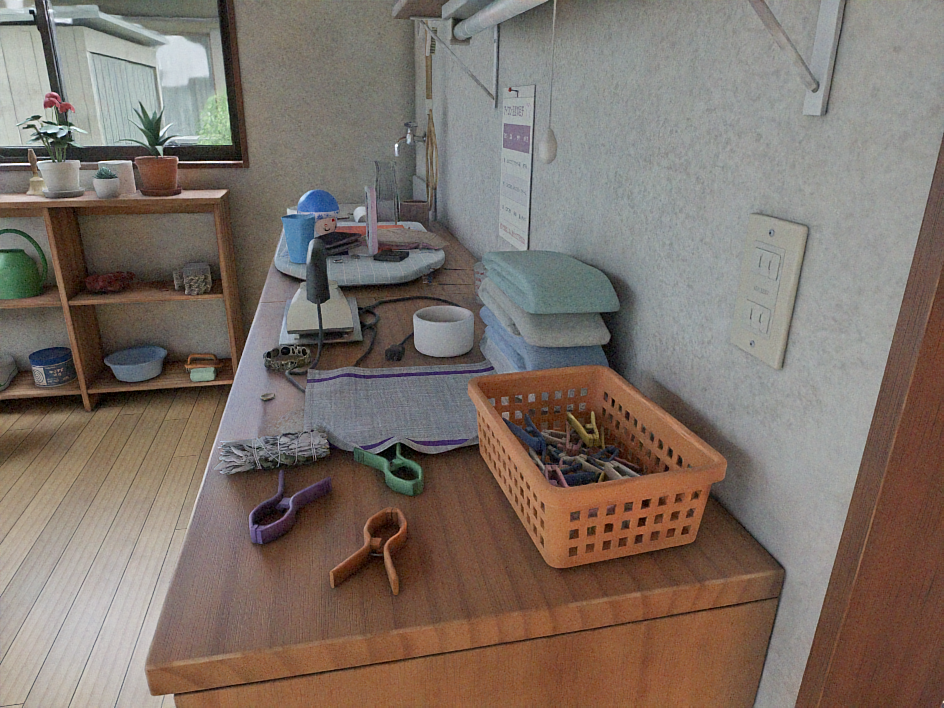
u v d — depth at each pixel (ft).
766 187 1.771
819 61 1.519
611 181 2.746
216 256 8.579
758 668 1.900
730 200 1.936
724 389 2.031
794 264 1.651
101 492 6.404
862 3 1.406
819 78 1.523
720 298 2.021
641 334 2.567
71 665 4.407
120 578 5.244
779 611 1.827
